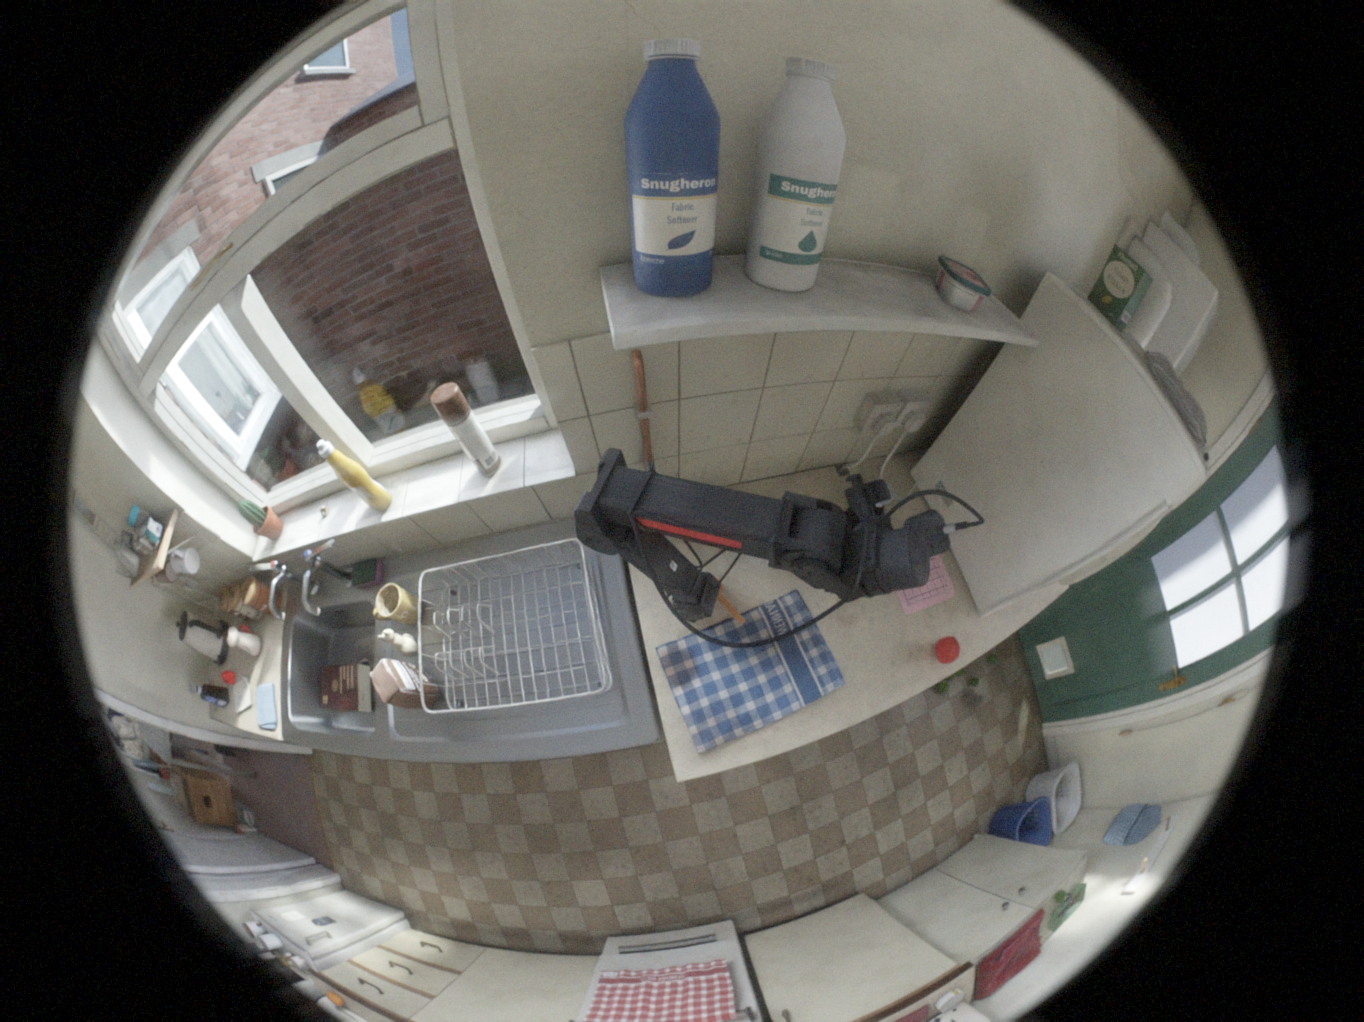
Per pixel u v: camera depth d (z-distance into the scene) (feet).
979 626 2.234
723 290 1.082
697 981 1.488
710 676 2.154
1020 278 1.379
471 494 2.194
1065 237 0.988
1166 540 1.720
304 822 2.658
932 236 1.200
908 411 2.280
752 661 2.197
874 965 1.252
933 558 2.536
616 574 2.517
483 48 0.325
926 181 0.931
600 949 2.569
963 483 2.275
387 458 2.206
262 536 1.993
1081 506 1.260
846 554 1.124
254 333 0.924
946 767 3.857
